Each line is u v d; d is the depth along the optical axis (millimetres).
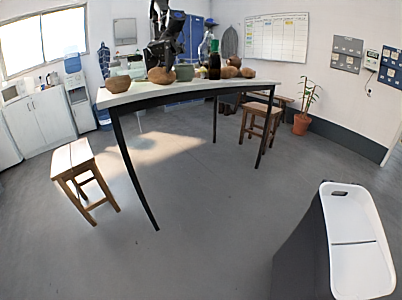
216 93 581
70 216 708
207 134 1774
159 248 637
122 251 592
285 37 1632
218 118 2261
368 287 100
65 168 502
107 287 406
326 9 978
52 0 780
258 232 713
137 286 447
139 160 1312
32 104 1077
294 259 352
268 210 839
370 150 1186
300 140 1655
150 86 476
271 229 720
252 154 1398
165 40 388
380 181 873
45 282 290
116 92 394
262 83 700
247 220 789
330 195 357
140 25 1891
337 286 137
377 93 936
